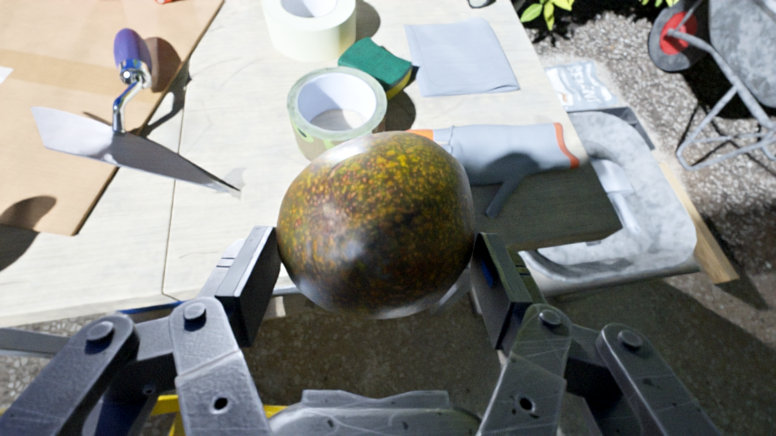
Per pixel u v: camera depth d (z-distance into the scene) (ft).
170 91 1.455
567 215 1.351
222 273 0.338
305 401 0.226
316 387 3.467
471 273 0.439
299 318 3.749
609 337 0.280
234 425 0.190
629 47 6.402
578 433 3.487
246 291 0.315
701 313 4.179
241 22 1.685
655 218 2.918
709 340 4.037
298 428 0.209
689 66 5.730
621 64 6.161
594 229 1.333
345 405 0.226
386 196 0.323
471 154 1.424
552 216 1.343
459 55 1.682
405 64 1.524
